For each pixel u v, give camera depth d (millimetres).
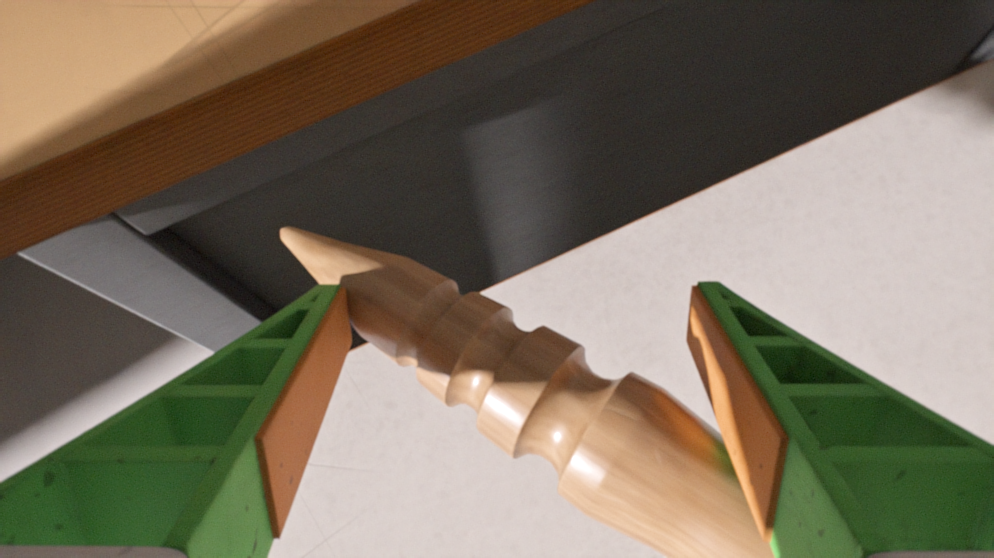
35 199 254
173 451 87
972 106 219
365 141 357
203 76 246
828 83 541
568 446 118
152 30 254
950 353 198
